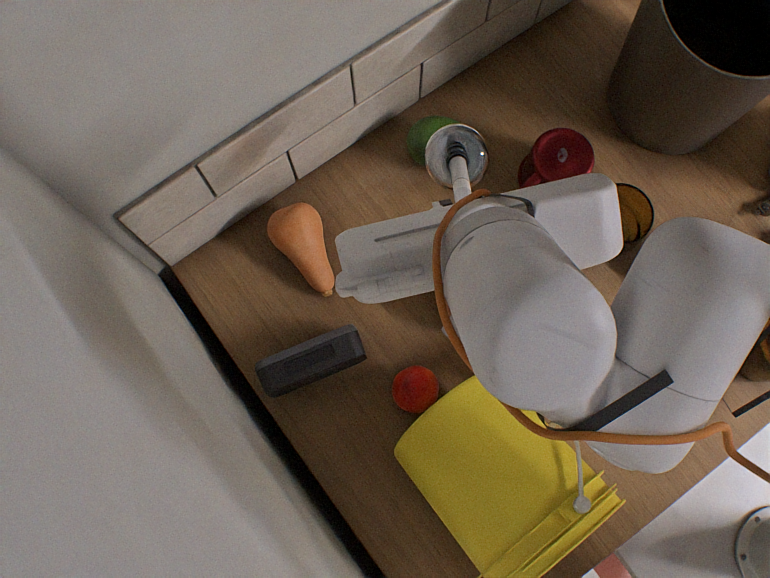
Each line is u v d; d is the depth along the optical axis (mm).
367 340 966
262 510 614
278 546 577
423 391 901
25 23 499
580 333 365
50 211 609
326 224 1001
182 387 650
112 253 769
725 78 736
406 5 813
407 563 903
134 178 764
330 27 756
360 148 1026
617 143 1026
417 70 951
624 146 1025
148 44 603
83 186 716
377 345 964
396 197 1009
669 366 377
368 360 960
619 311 399
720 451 931
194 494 456
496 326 364
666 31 750
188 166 808
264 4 655
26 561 223
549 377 372
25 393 312
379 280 495
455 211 510
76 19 528
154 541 339
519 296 362
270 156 899
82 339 452
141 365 557
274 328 970
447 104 1040
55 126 614
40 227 538
